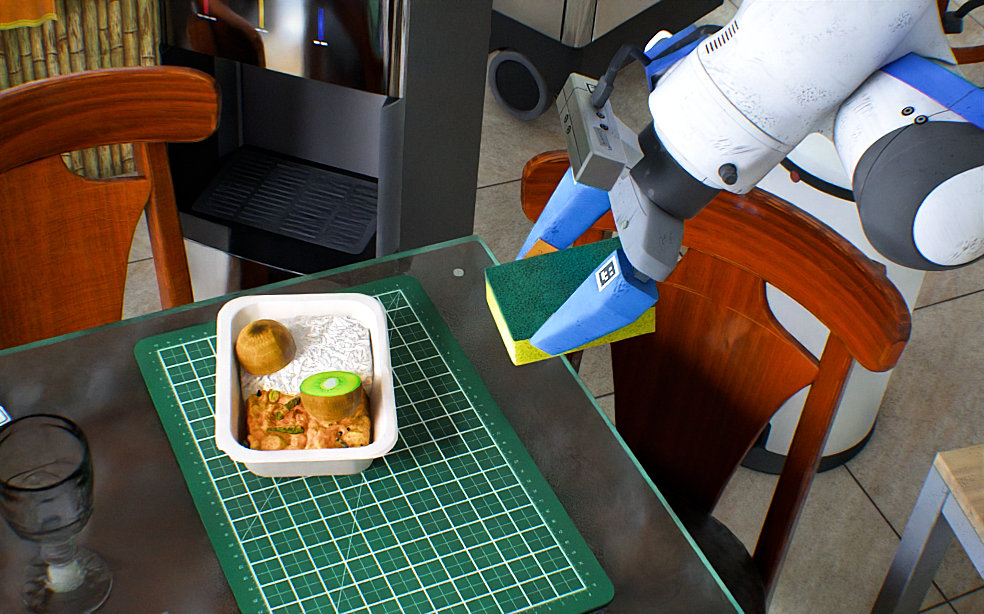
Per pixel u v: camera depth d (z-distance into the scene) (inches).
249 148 78.18
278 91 75.41
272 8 63.88
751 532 92.17
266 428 52.12
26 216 65.47
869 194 33.36
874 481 96.07
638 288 36.17
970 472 54.54
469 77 77.38
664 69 37.04
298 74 65.77
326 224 73.94
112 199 67.27
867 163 33.68
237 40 65.62
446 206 80.15
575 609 48.63
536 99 121.30
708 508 69.10
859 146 34.44
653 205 36.59
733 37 34.89
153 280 105.63
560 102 37.53
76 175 66.12
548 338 38.04
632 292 36.17
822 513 93.72
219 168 76.72
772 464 96.15
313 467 51.46
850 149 34.95
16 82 105.22
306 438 51.88
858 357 58.44
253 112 76.82
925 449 98.56
